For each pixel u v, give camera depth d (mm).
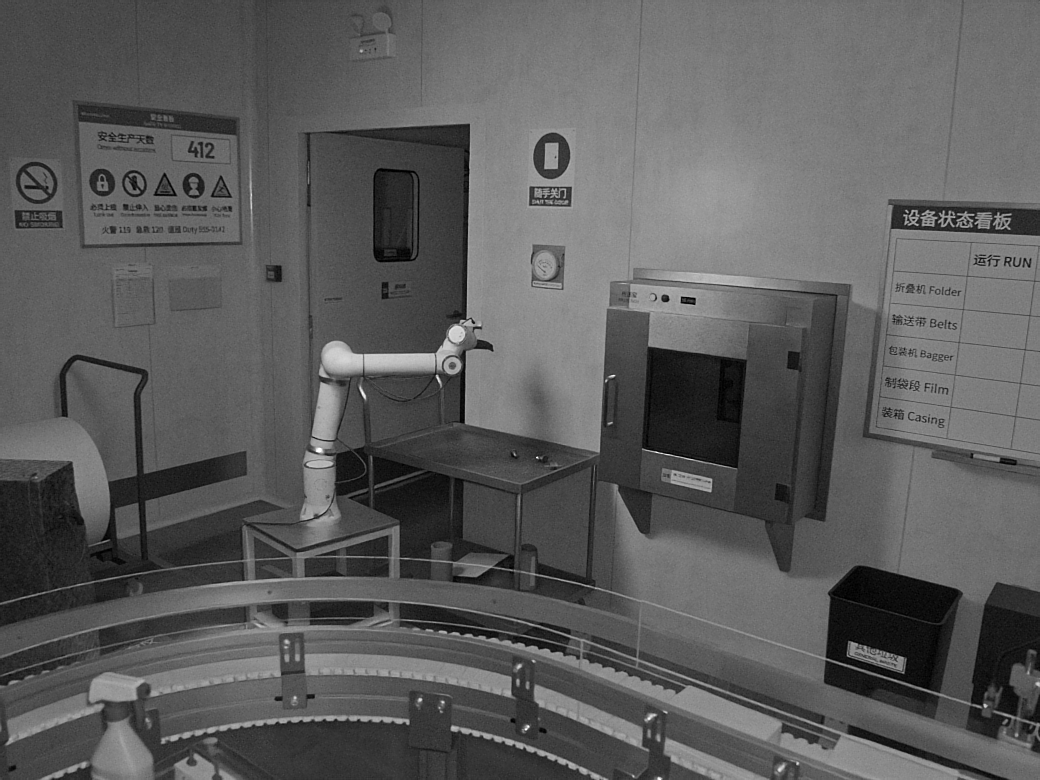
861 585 3034
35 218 3961
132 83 4232
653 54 3295
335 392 3206
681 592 3561
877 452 3001
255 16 4665
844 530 3111
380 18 4020
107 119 4151
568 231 3645
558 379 3785
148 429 4585
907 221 2822
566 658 1741
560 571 3881
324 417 3216
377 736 2888
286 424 4996
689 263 3332
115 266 4307
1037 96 2552
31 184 3923
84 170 4102
